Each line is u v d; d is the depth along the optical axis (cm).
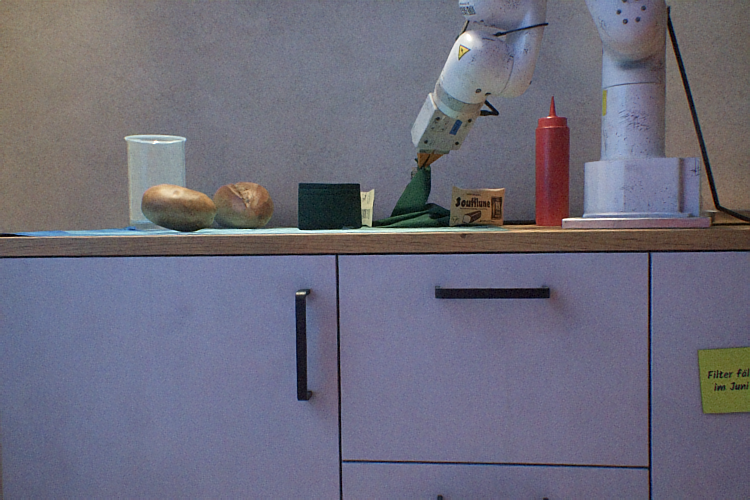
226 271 93.8
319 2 145.9
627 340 89.7
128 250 94.9
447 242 91.1
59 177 152.7
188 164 150.1
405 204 121.8
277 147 148.2
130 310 95.3
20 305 96.6
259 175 148.8
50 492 97.6
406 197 122.2
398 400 92.7
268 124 148.1
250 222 120.9
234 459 95.0
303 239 92.7
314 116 147.2
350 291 92.5
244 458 94.9
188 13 148.5
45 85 152.0
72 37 150.9
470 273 91.0
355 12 145.4
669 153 141.3
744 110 139.6
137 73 150.1
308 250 92.7
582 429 90.7
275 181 148.6
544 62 142.5
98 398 96.3
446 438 92.3
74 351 96.3
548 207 116.5
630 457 90.4
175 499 96.0
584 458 90.9
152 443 95.9
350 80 146.2
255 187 124.2
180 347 94.9
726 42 139.3
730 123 140.0
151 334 95.2
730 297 88.3
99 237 95.2
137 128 150.7
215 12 147.9
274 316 93.6
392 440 93.0
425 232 91.4
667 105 140.9
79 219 152.8
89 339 96.0
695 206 93.1
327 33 146.1
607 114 98.4
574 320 90.1
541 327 90.5
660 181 93.3
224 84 148.5
